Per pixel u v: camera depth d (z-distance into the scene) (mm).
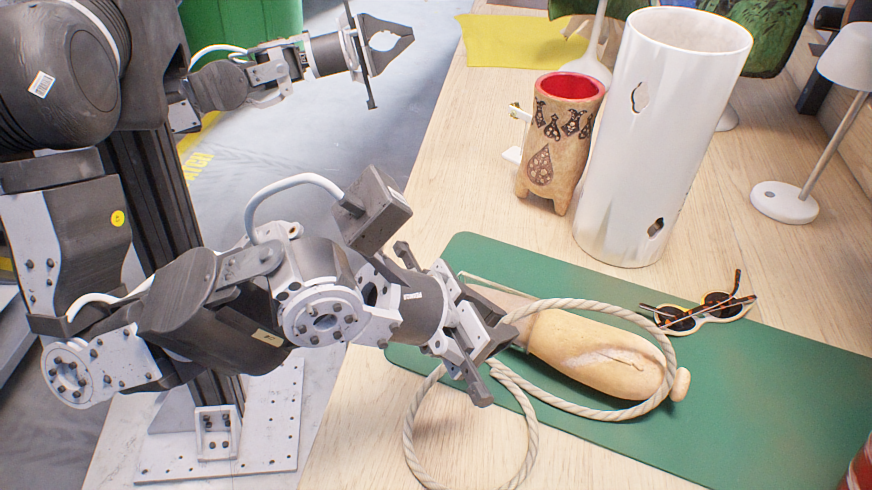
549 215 815
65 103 400
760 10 848
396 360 613
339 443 544
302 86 2913
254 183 2294
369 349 627
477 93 1076
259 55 804
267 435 974
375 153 2494
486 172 887
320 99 2823
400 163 2447
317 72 819
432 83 3004
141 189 650
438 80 3033
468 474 528
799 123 1049
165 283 414
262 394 1032
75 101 406
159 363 426
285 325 366
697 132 613
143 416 1000
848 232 819
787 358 640
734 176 911
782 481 532
